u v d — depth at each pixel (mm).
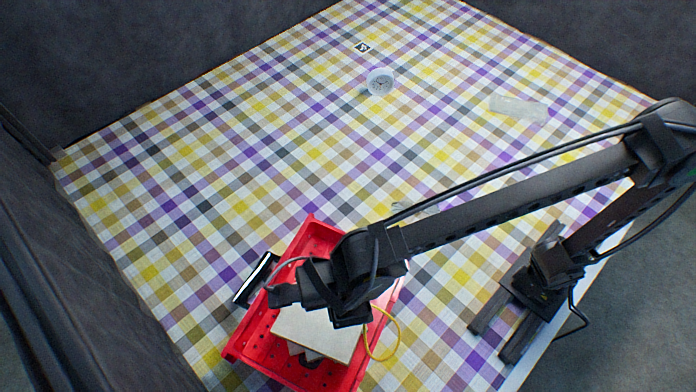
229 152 1156
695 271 1949
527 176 1131
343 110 1260
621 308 1839
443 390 820
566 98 1313
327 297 515
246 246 991
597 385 1655
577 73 1384
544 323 900
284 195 1077
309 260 530
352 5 1586
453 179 1119
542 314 875
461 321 899
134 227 1014
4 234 369
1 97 957
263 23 1399
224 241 997
